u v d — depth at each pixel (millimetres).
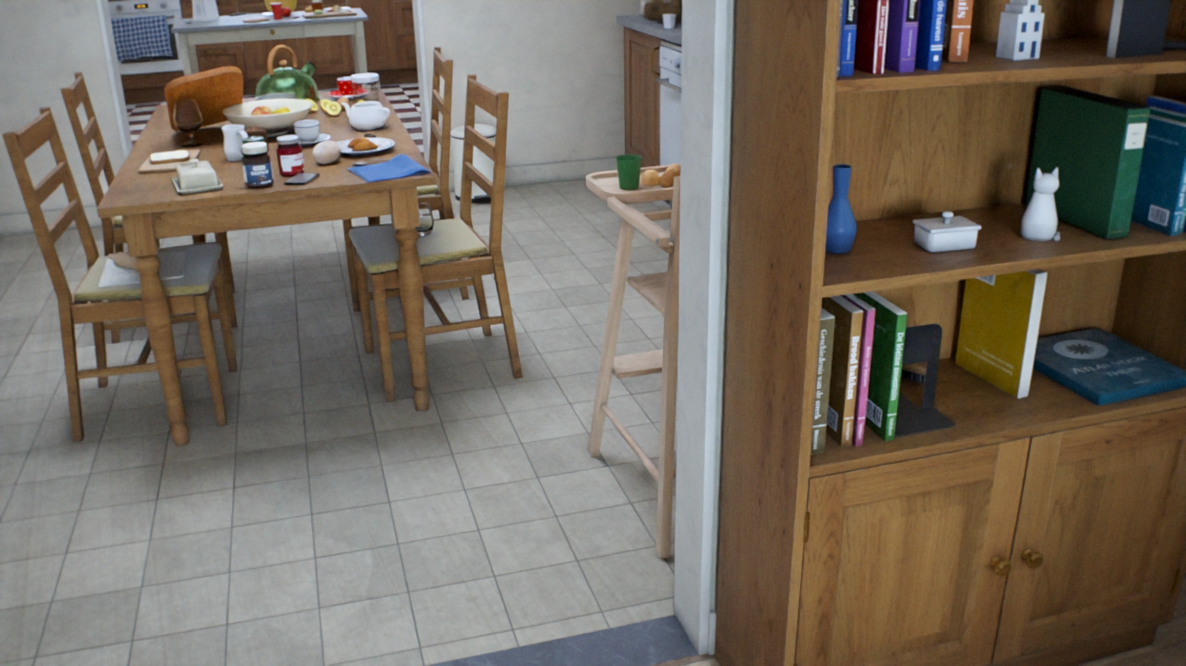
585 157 5793
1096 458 1831
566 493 2743
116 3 8089
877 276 1566
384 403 3260
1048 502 1825
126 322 3349
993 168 1881
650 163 5273
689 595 2149
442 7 5276
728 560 1985
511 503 2703
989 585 1859
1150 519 1930
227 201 2739
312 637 2213
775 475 1720
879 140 1792
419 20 5262
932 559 1793
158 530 2606
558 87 5603
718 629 2089
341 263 4549
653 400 3243
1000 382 1876
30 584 2394
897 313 1623
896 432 1734
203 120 3532
